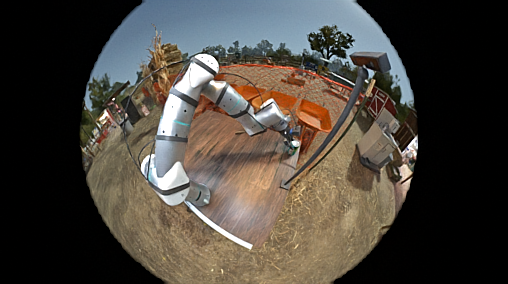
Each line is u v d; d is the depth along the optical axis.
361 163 1.109
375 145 0.821
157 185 0.162
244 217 0.420
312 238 0.564
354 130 1.882
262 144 0.788
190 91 0.222
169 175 0.186
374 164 0.935
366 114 2.843
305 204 0.935
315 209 0.851
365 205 0.532
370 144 0.947
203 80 0.236
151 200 0.818
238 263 0.429
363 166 1.074
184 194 0.229
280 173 0.609
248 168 0.646
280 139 0.819
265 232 0.350
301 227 0.721
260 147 0.768
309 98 3.110
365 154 1.084
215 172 0.622
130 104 2.023
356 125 2.065
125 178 0.873
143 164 0.194
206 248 0.543
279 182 0.566
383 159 0.692
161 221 0.641
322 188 1.041
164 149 0.187
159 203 0.835
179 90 0.201
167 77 1.584
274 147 0.763
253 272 0.322
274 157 0.700
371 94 1.747
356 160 1.220
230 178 0.595
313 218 0.768
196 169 0.630
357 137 1.679
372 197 0.539
